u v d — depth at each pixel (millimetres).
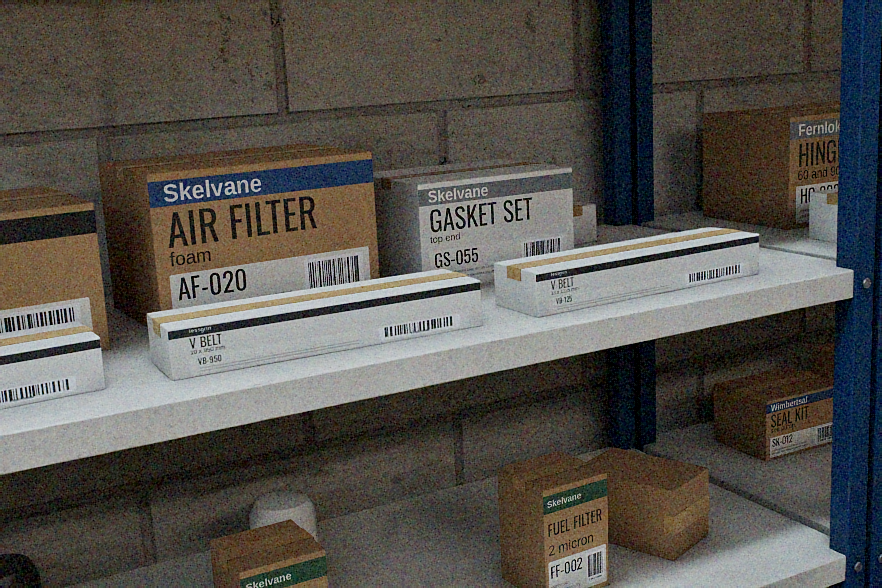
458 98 1526
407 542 1410
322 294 1041
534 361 1055
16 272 1009
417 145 1508
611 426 1693
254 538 1122
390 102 1478
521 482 1234
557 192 1295
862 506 1308
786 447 1626
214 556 1115
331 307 1004
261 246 1133
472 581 1299
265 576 1063
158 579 1345
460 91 1525
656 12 1661
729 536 1380
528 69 1571
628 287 1153
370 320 1024
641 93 1593
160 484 1417
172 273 1090
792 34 1795
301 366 973
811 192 1423
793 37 1797
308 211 1154
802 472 1567
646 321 1112
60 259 1027
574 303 1121
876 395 1291
